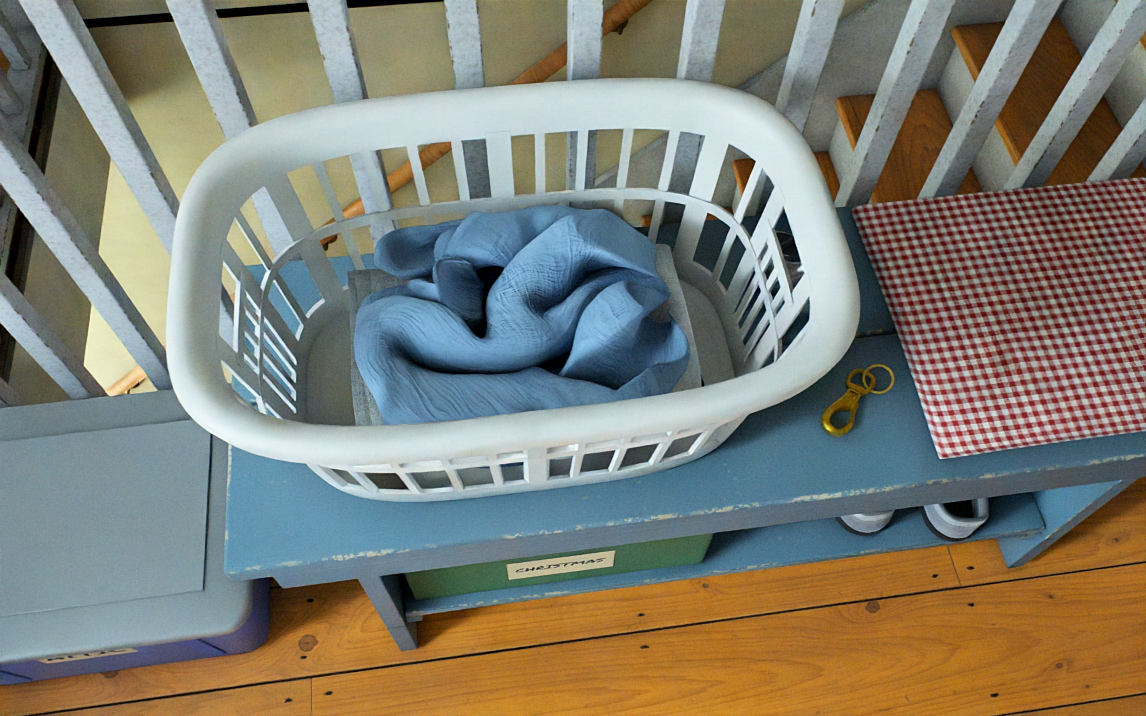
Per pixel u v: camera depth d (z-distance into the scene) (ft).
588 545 3.282
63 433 3.866
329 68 2.836
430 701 4.192
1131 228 3.499
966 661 4.333
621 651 4.319
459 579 3.786
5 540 3.630
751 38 7.340
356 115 2.810
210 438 3.862
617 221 3.084
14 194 3.096
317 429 2.297
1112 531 4.664
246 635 4.003
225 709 4.154
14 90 5.704
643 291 2.906
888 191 7.421
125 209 7.986
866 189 3.714
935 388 3.173
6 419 3.891
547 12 6.857
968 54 7.268
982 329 3.251
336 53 2.792
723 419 2.415
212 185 2.666
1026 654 4.356
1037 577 4.549
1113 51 3.245
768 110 2.852
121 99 2.906
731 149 8.296
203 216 2.617
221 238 2.690
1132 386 3.168
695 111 2.906
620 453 2.788
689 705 4.209
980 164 7.433
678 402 2.354
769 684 4.262
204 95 7.066
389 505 3.037
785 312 2.840
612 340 2.789
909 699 4.245
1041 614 4.450
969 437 3.098
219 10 6.459
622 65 7.391
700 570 4.040
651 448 3.136
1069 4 7.347
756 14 7.144
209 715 4.140
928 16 2.992
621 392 2.715
